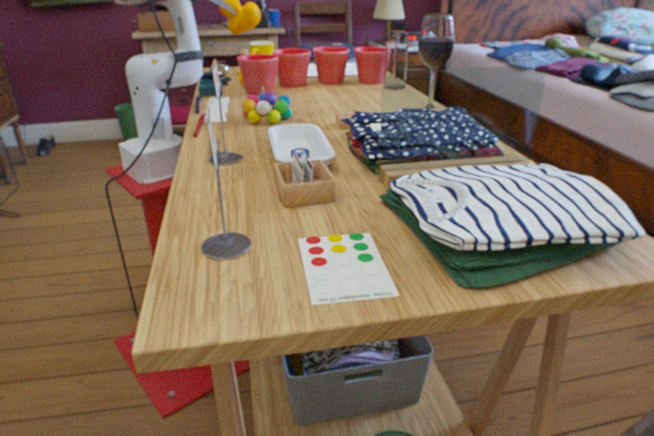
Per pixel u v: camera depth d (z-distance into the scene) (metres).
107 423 1.199
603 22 3.021
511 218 0.514
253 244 0.560
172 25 2.713
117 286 1.740
